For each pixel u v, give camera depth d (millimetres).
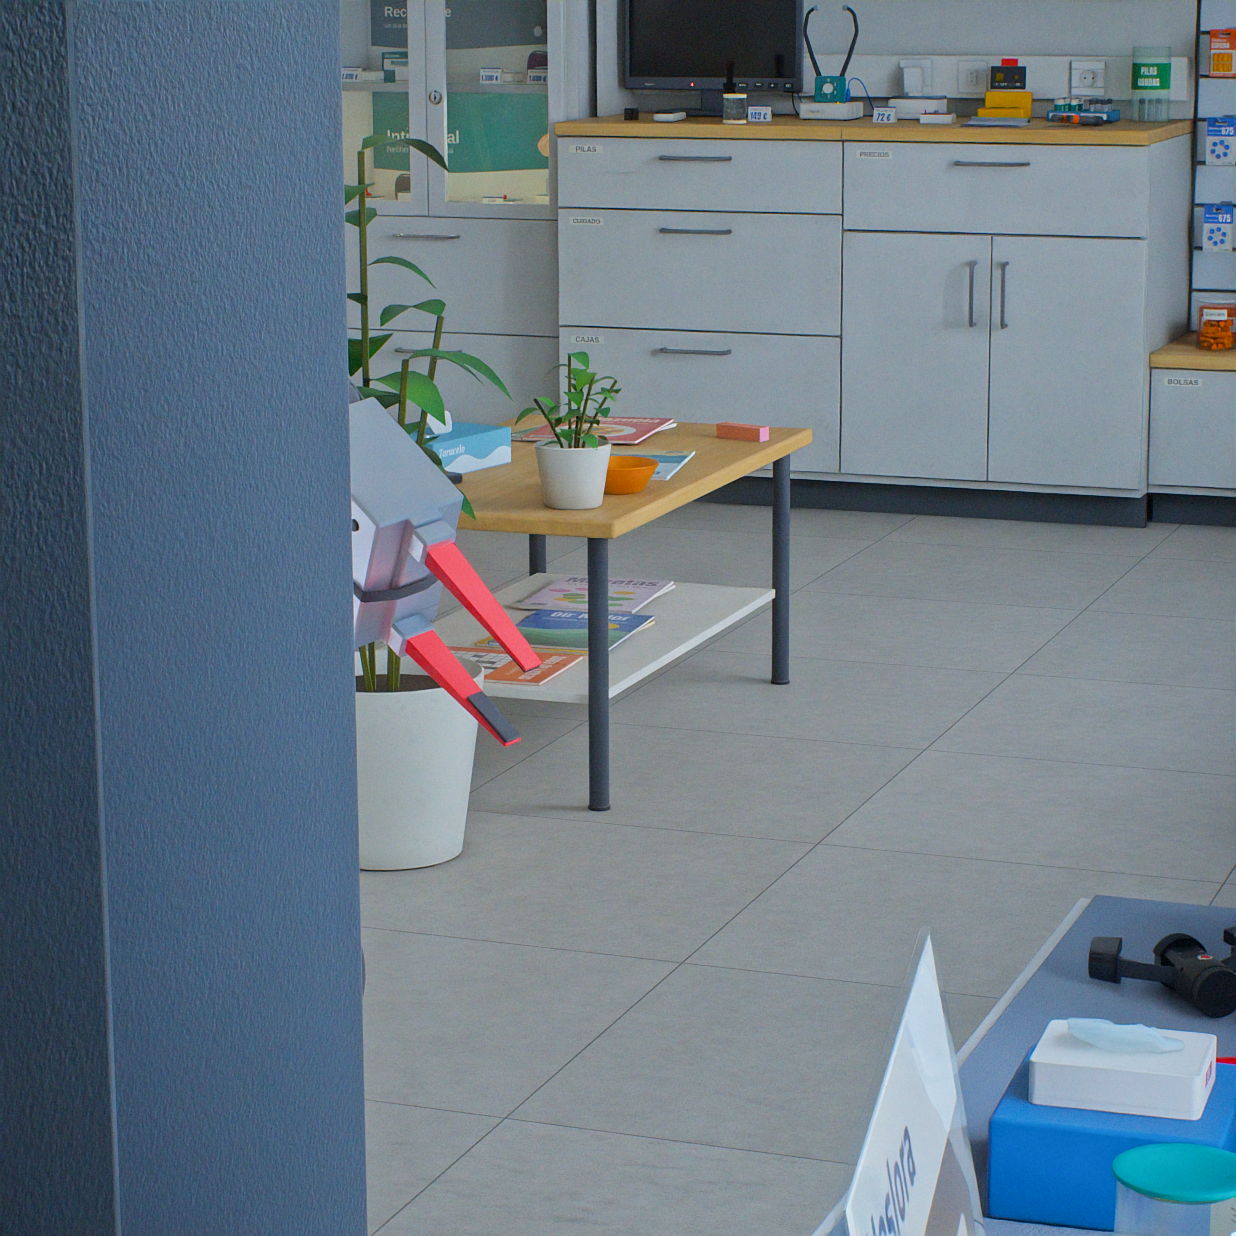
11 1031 201
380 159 8207
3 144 193
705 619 5425
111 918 273
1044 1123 1757
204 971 290
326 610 309
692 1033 3881
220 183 282
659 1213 3329
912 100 7469
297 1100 310
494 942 4241
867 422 7343
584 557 6925
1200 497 7263
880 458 7349
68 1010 207
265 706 298
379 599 1493
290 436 299
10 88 193
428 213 7762
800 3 7553
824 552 6969
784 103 7787
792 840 4719
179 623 281
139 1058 280
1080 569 6765
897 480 7364
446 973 4113
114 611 270
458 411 7831
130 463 271
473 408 7815
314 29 298
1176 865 4581
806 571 6757
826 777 5077
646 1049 3825
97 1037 211
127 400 270
